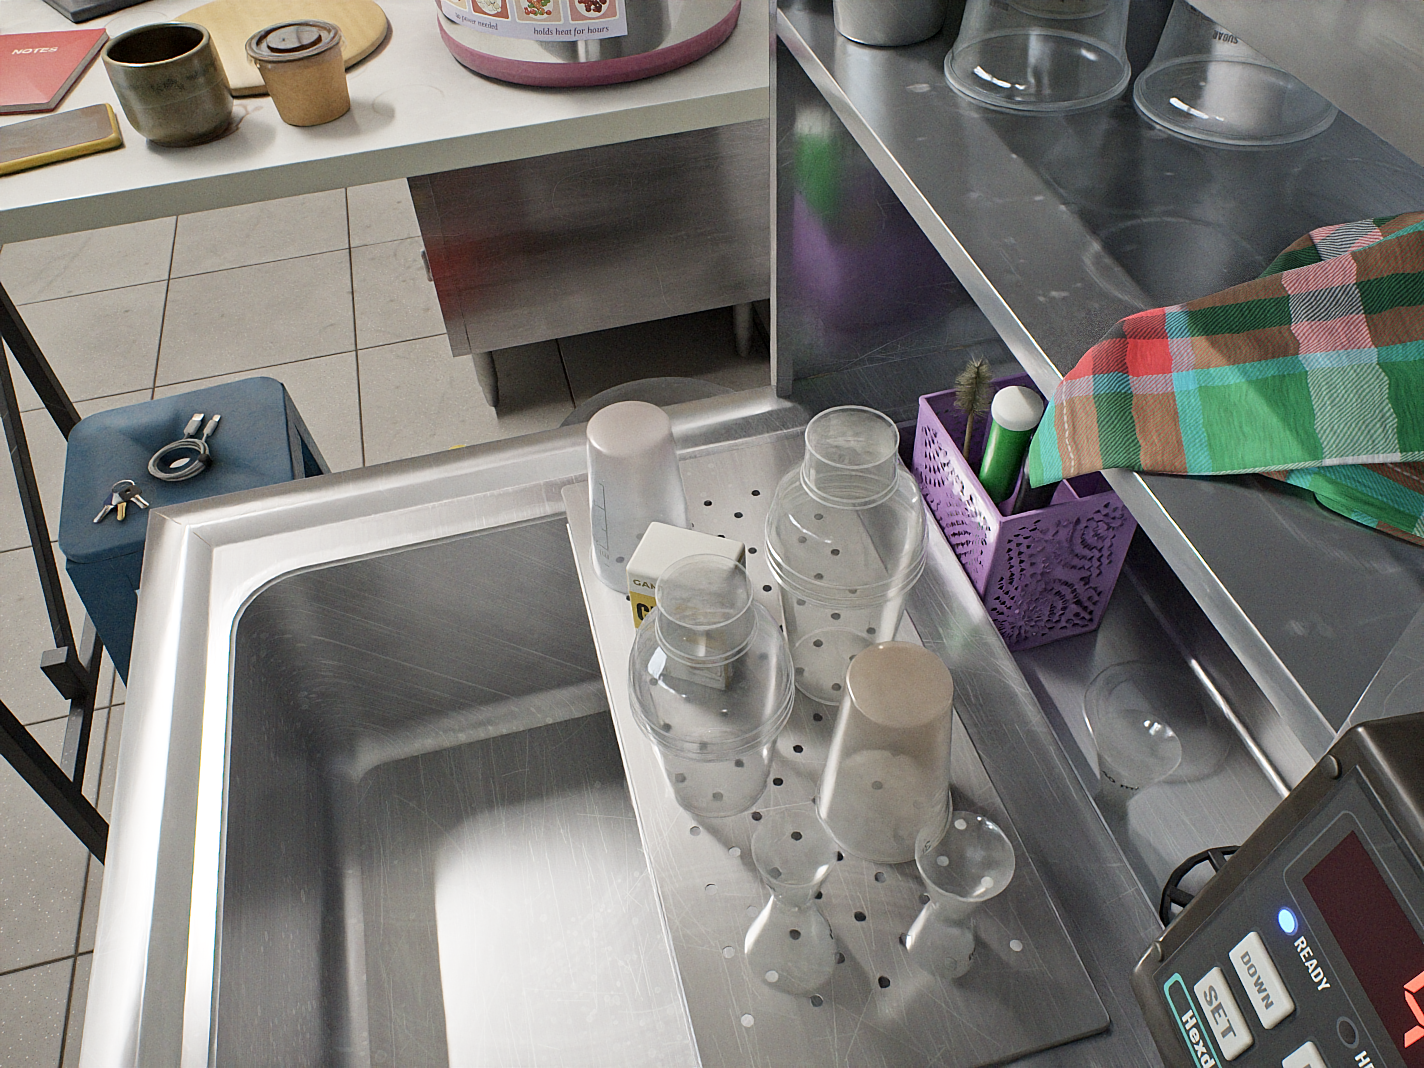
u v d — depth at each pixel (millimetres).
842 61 608
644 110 902
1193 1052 260
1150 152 526
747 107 922
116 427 1427
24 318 2423
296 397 2192
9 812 1580
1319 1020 221
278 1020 668
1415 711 275
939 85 583
